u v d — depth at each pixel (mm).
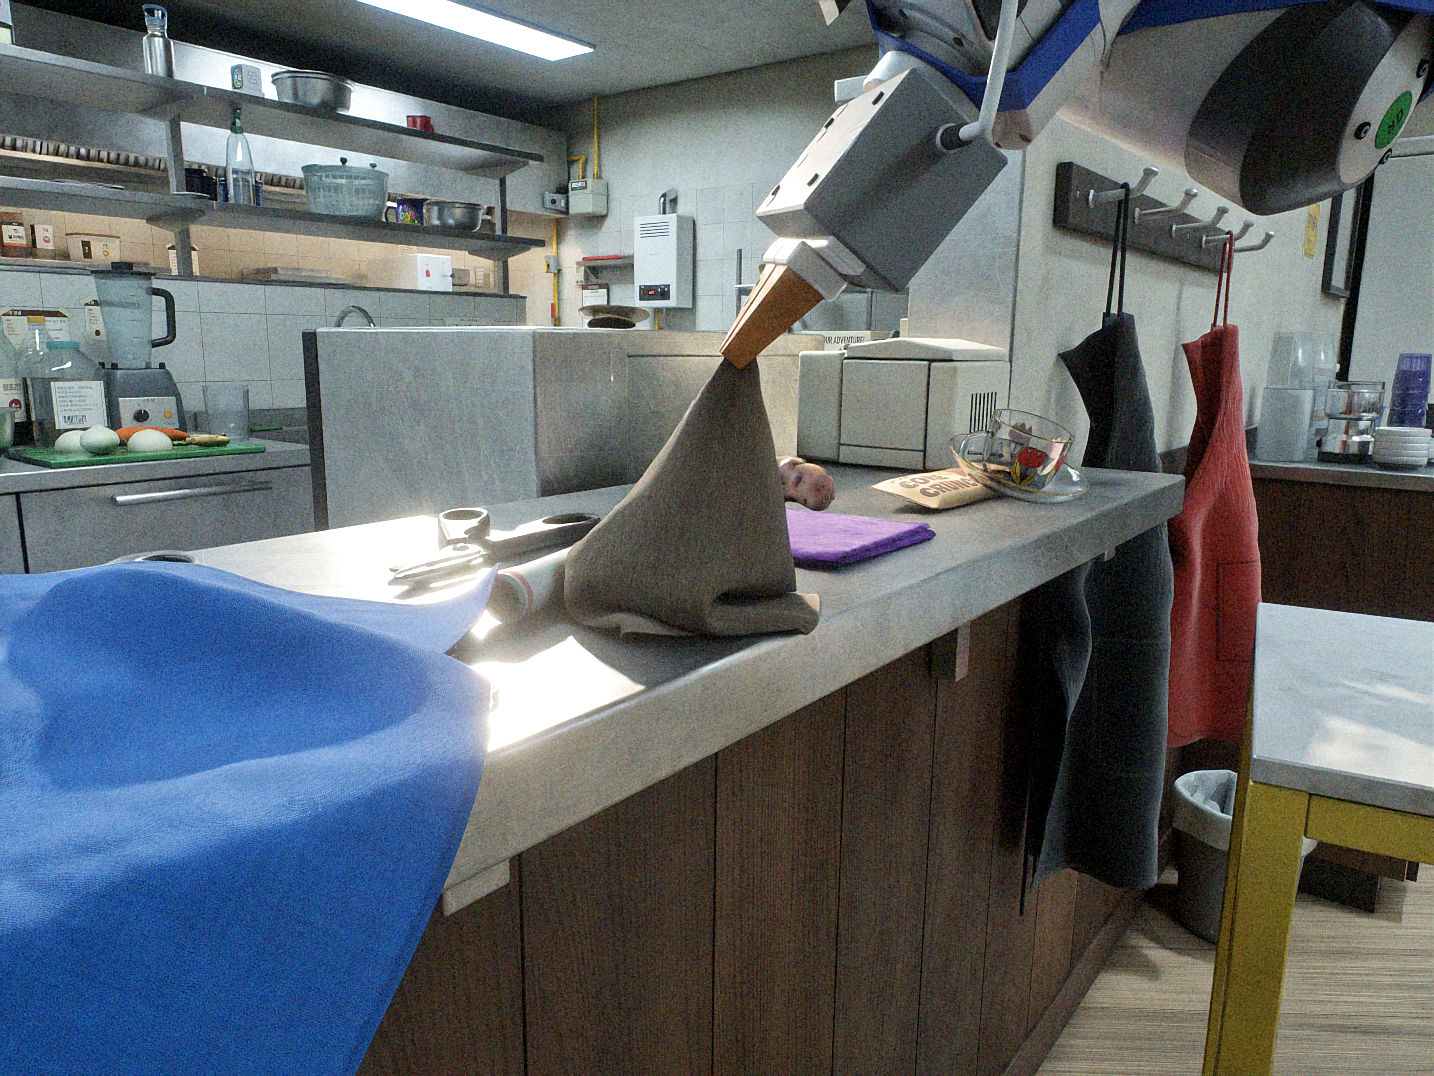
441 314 3528
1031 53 393
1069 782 1308
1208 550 1703
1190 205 1657
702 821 758
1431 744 560
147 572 375
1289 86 404
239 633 351
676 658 405
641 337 980
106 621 366
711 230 5679
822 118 5144
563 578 475
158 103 2774
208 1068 229
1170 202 1559
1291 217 2421
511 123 5781
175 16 4614
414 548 613
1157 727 1248
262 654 346
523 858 610
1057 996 1606
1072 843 1323
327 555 591
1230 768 2131
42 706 315
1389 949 1892
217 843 248
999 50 347
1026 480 806
